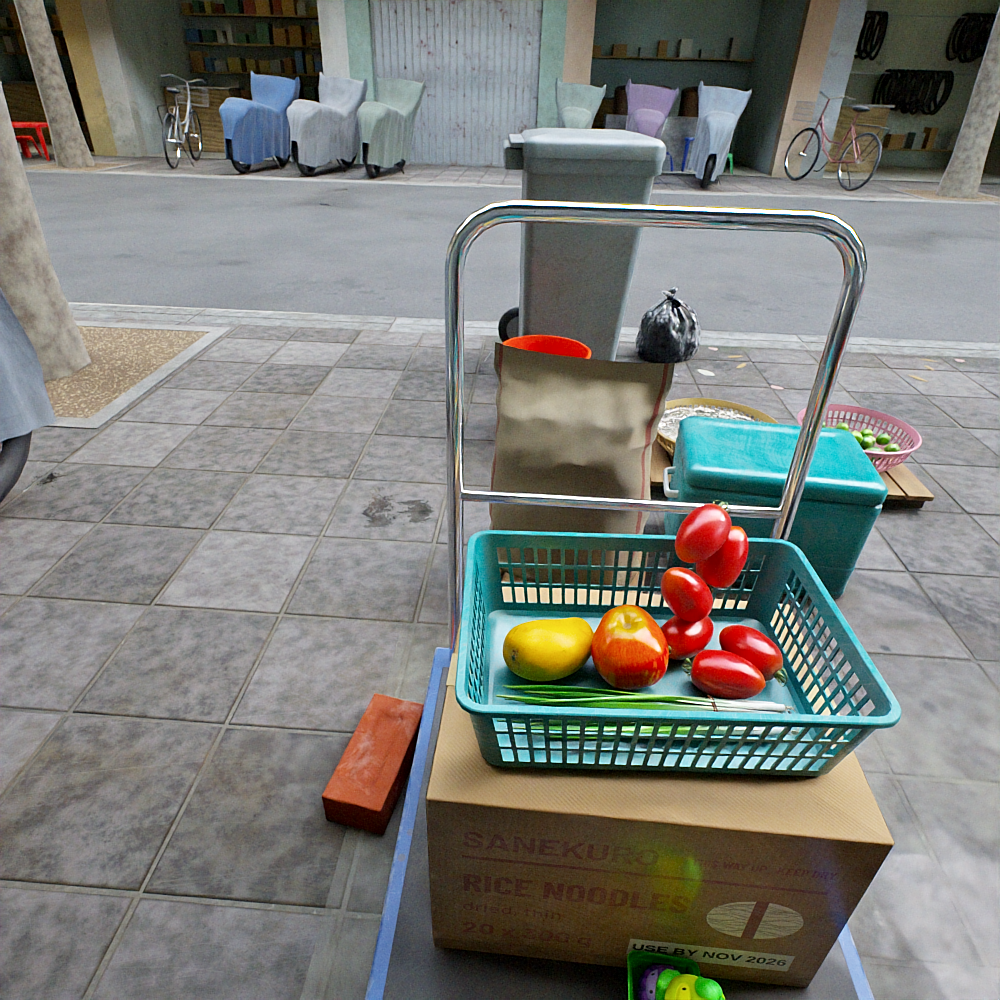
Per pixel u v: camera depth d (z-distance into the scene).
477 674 0.671
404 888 0.807
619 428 1.277
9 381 1.698
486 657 0.751
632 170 2.186
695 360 2.918
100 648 1.365
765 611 0.803
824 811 0.604
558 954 0.735
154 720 1.218
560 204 0.754
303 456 2.087
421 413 2.380
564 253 2.352
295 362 2.789
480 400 2.492
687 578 0.704
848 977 0.736
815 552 1.484
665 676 0.737
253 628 1.424
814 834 0.585
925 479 2.050
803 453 0.885
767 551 0.782
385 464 2.055
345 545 1.688
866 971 0.891
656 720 0.557
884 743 1.208
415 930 0.767
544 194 2.242
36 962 0.878
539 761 0.623
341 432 2.240
